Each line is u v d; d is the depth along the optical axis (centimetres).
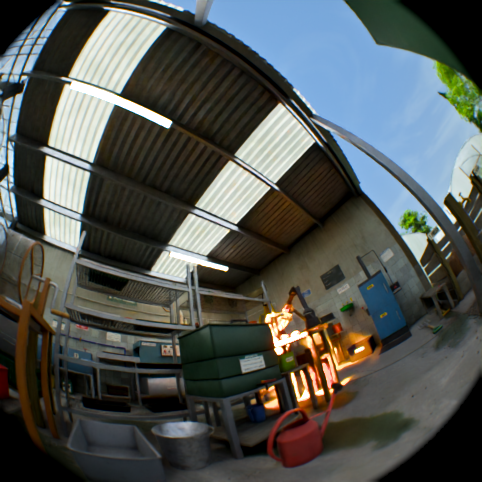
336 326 265.0
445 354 29.7
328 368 134.5
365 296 234.9
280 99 187.1
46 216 236.7
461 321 37.4
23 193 173.5
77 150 186.1
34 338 49.8
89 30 61.5
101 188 246.3
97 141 191.2
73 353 160.3
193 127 216.7
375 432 20.6
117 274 125.3
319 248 388.2
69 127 157.1
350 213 346.7
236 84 184.0
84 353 174.0
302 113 207.2
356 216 333.0
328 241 374.5
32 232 236.0
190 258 379.5
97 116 165.5
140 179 254.7
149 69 143.0
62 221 260.1
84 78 116.8
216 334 91.6
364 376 105.2
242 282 561.9
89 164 201.1
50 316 195.4
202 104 197.6
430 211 74.1
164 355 258.4
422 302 164.4
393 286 205.1
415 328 136.1
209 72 164.7
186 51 137.2
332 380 125.0
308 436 33.8
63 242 291.5
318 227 406.5
